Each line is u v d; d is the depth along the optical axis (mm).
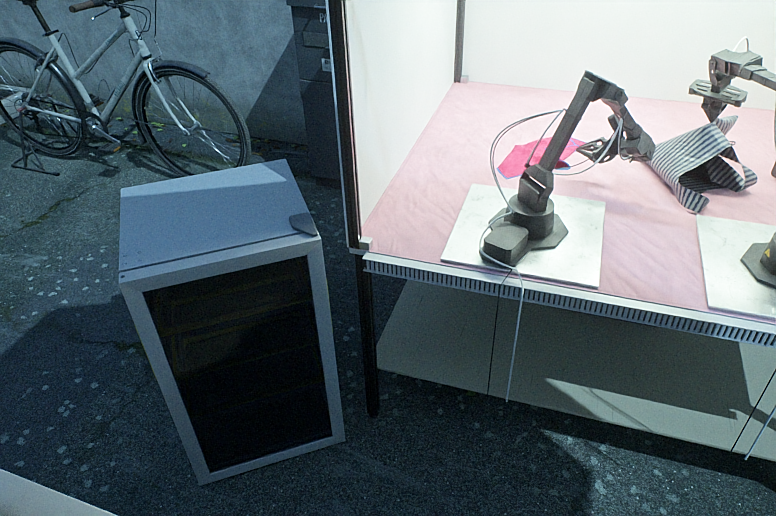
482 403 2120
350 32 1378
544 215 1567
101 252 2902
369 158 1662
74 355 2359
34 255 2897
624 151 1698
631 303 1424
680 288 1458
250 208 1597
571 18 2281
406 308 2186
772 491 1826
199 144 3808
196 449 1772
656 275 1499
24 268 2817
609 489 1846
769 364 1929
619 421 1769
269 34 3380
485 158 2008
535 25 2337
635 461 1921
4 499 1069
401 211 1763
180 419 1677
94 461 1973
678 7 2147
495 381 1902
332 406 1867
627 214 1719
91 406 2155
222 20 3434
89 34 3839
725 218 1691
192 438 1738
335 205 3184
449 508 1810
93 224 3100
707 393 1843
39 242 2983
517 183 1873
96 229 3063
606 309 1444
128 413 2126
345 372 2252
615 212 1729
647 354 1977
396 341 2054
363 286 1723
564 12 2276
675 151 1803
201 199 1640
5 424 2101
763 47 2138
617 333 2057
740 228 1634
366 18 1459
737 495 1819
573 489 1849
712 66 1607
